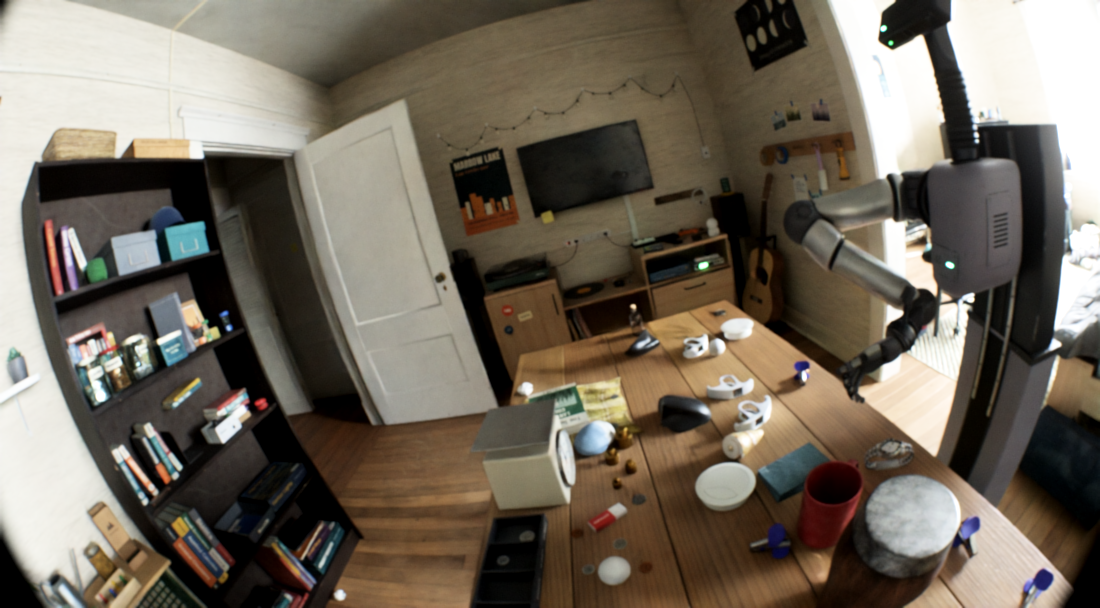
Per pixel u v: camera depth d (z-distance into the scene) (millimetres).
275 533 1105
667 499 525
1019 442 267
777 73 1712
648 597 354
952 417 510
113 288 622
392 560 1217
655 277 2483
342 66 2379
